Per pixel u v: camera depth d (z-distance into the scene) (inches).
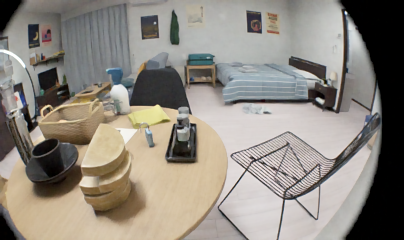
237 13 136.79
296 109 103.30
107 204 13.04
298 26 123.99
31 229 9.49
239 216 41.10
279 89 107.31
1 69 11.82
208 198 14.50
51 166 14.84
